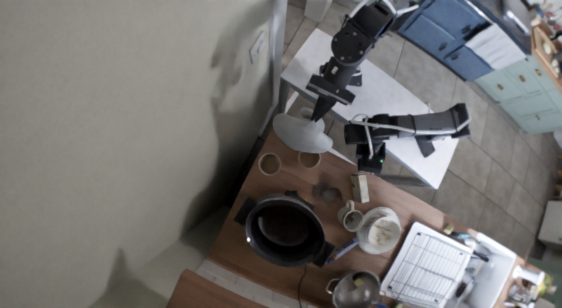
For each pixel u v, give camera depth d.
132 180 0.353
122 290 0.414
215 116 0.633
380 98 0.875
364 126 0.598
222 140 0.831
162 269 0.594
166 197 0.543
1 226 0.111
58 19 0.113
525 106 1.465
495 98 1.797
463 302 1.037
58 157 0.176
